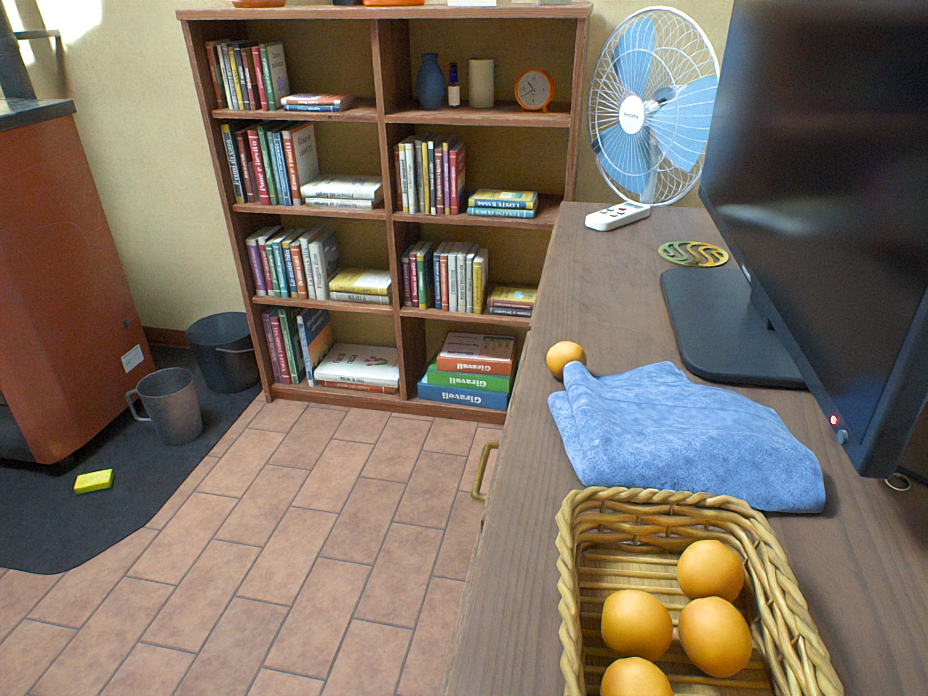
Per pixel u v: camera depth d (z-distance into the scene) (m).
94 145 2.097
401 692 1.253
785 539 0.489
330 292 1.894
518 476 0.555
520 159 1.798
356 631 1.372
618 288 0.892
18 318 1.599
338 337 2.269
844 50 0.528
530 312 1.784
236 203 1.794
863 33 0.496
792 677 0.360
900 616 0.428
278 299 1.922
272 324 1.997
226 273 2.258
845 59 0.525
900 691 0.383
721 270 0.903
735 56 0.875
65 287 1.726
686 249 1.011
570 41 1.614
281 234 1.889
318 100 1.593
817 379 0.538
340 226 2.032
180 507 1.710
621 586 0.442
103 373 1.896
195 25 1.547
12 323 1.588
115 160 2.110
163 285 2.347
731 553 0.416
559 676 0.395
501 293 1.830
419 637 1.358
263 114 1.618
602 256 0.996
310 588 1.472
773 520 0.506
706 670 0.370
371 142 1.864
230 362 2.090
